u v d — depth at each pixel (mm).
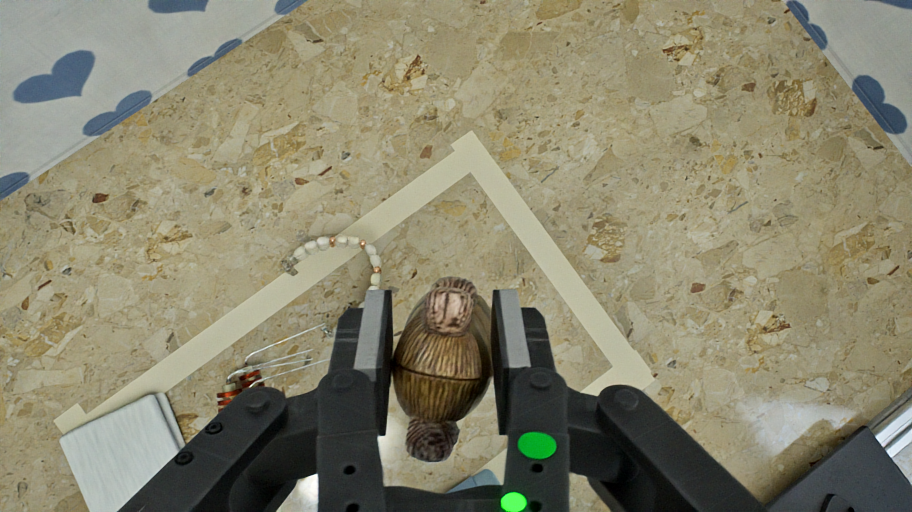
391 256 493
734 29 528
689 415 495
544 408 153
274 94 500
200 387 475
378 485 128
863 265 515
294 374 480
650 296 502
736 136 519
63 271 477
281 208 491
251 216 490
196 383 475
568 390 166
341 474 130
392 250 493
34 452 464
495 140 507
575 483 485
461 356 180
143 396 472
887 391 506
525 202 503
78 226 481
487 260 497
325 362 482
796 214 516
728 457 494
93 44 399
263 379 458
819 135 524
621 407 153
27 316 473
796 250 513
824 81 528
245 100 498
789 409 500
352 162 498
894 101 502
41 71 391
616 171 510
